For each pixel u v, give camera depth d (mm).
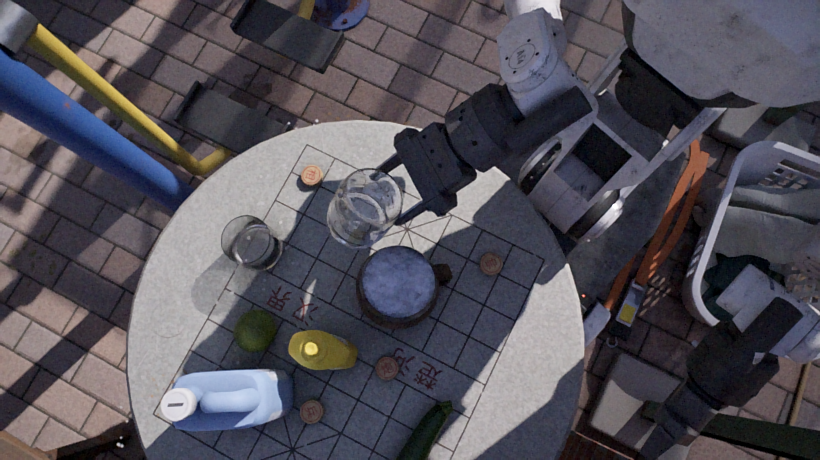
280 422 1056
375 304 916
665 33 663
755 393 791
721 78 651
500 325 1079
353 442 1045
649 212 1670
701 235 1779
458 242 1114
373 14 2021
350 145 1162
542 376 1058
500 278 1097
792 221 1597
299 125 1944
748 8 546
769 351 758
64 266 1871
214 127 1733
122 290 1848
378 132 1166
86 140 1141
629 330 1736
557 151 1188
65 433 1763
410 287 925
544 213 1230
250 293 1107
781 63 563
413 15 2015
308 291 1104
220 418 859
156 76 1999
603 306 1785
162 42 2025
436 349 1074
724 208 1587
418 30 2002
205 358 1084
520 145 707
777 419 1705
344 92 1964
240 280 1113
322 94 1965
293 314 1096
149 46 2023
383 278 926
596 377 1746
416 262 934
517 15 793
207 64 2002
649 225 1663
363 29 2010
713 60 637
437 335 1079
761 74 596
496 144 737
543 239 1110
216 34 2024
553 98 707
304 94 1967
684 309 1779
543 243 1108
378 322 958
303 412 1046
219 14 2040
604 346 1764
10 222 1907
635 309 1748
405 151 798
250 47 2010
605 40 1972
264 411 870
